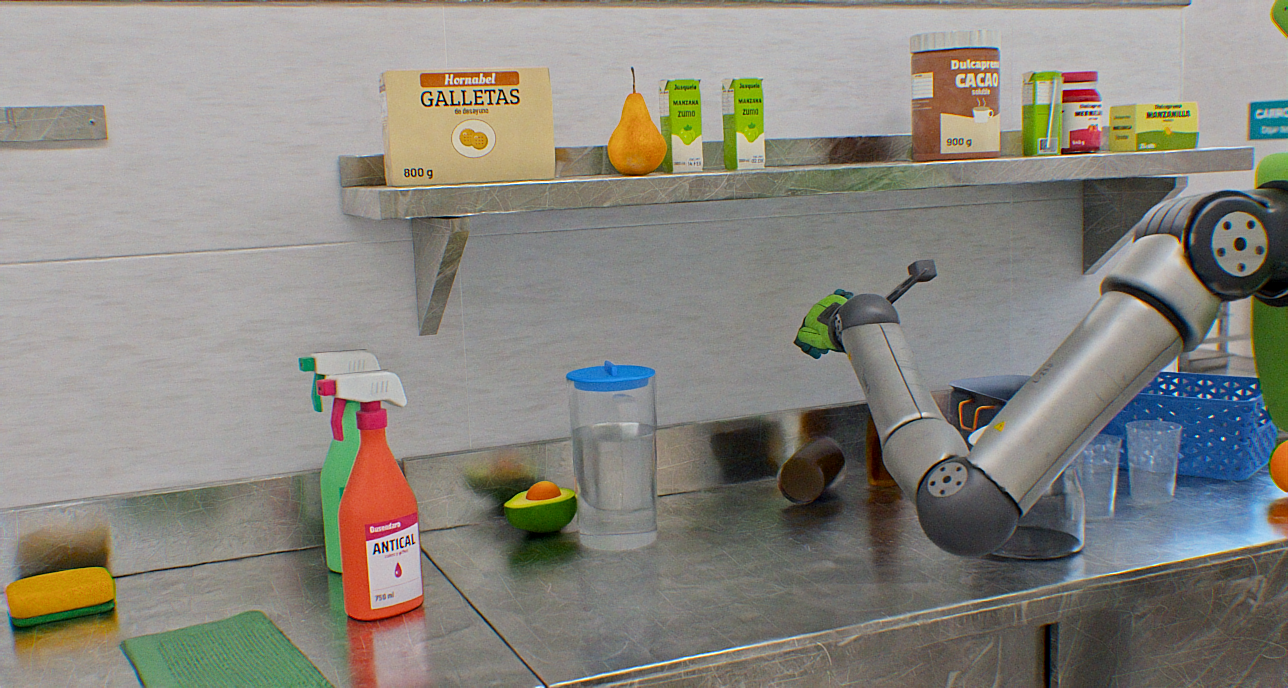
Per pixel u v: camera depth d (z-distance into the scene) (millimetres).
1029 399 1254
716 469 1929
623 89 1829
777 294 1963
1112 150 2028
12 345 1574
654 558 1611
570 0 1776
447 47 1728
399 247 1737
